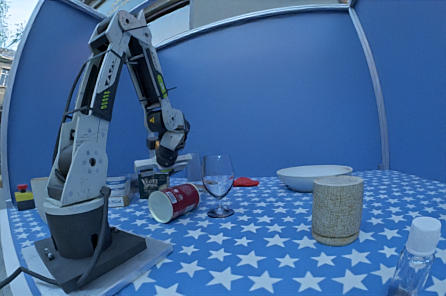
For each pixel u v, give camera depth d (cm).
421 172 38.4
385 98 61.6
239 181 73.4
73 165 16.1
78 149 17.0
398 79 47.6
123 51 24.6
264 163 88.5
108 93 22.3
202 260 21.2
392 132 59.3
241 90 92.1
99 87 20.3
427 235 6.0
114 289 12.6
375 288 9.8
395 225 19.4
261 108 88.6
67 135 19.6
